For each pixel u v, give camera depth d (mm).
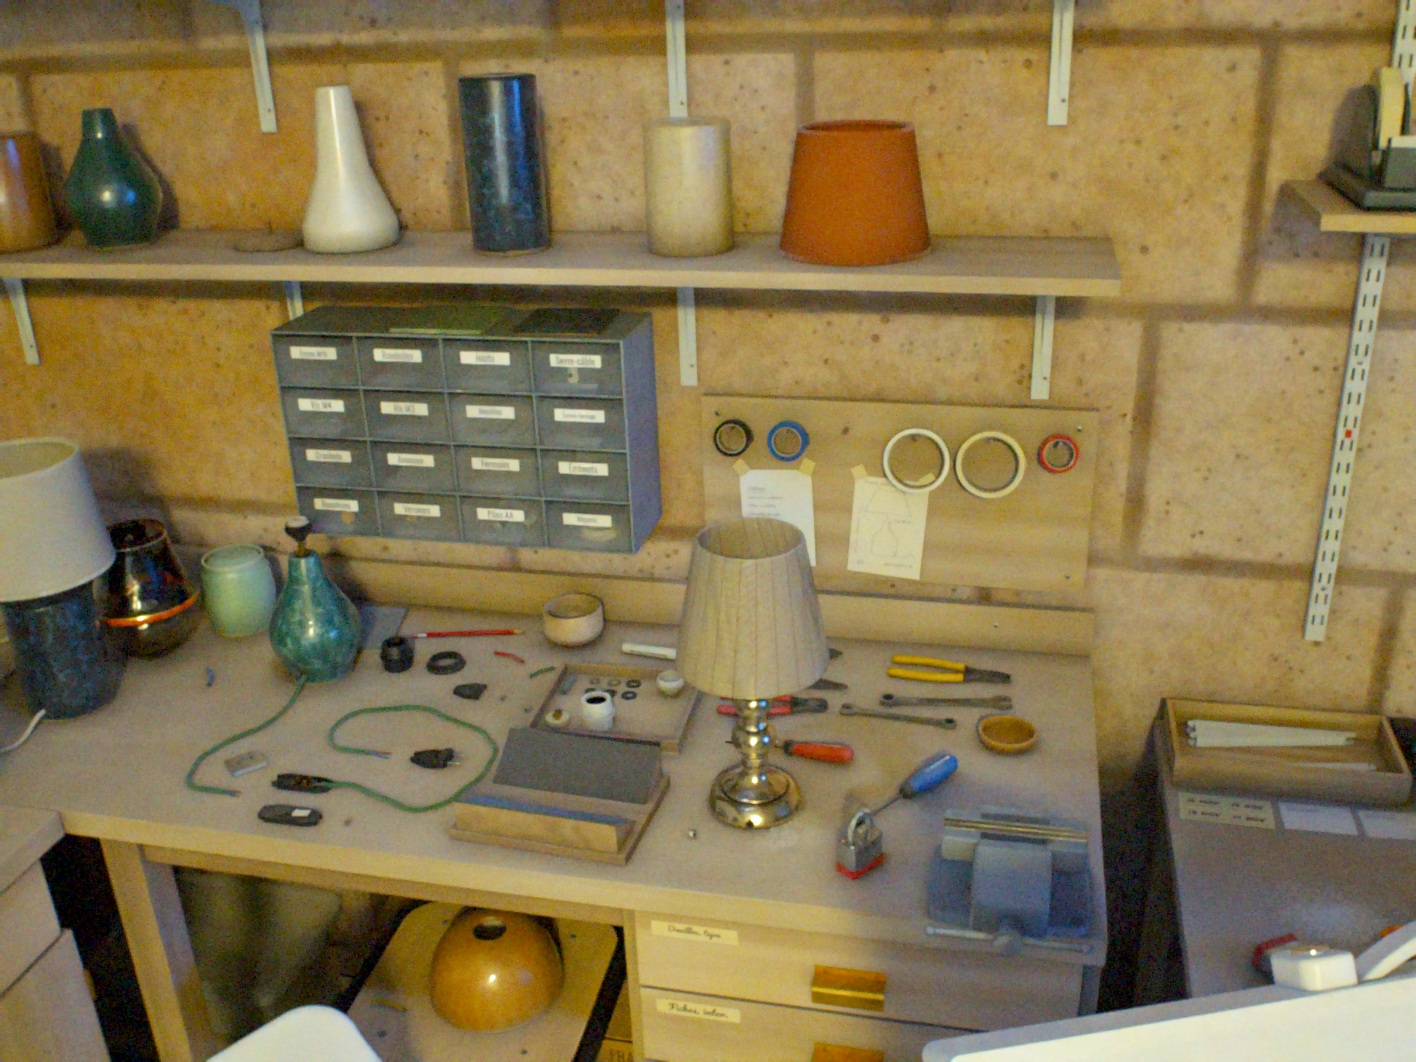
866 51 1690
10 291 2096
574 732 1739
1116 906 2108
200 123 1933
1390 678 1859
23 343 2146
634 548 1872
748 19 1704
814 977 1479
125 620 1918
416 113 1853
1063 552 1869
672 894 1474
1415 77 1555
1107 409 1799
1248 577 1847
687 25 1726
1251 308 1706
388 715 1836
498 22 1776
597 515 1862
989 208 1730
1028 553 1882
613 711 1775
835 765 1687
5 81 1978
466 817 1553
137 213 1836
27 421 2218
